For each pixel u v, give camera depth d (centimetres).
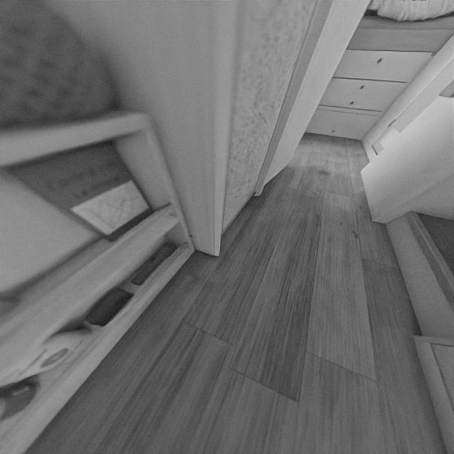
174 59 12.4
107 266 24.2
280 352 35.0
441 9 95.7
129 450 25.1
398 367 34.2
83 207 20.4
